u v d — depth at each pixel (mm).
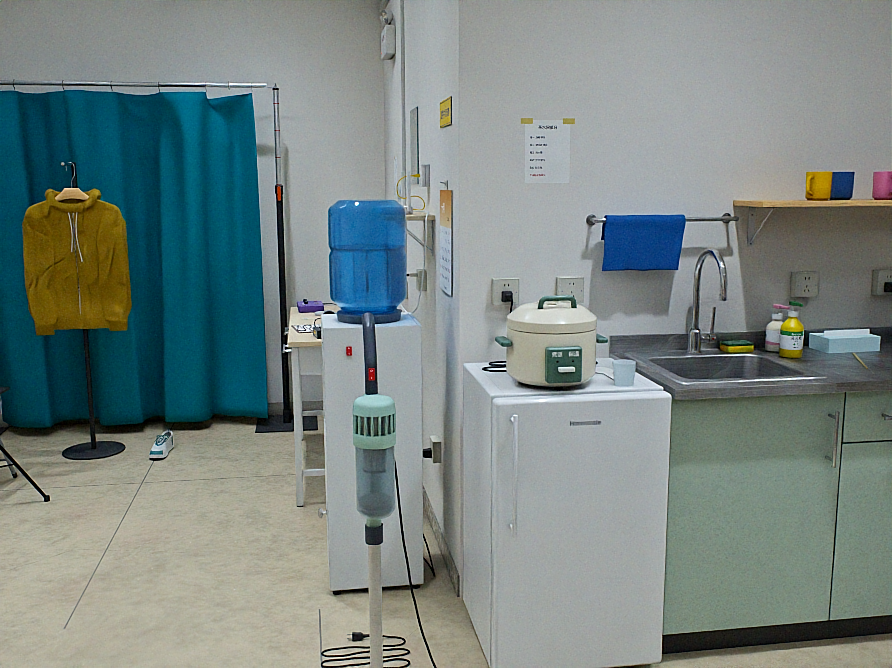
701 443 2550
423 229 3720
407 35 4064
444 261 3149
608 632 2525
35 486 3978
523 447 2393
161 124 4903
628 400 2419
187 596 3090
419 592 3112
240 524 3739
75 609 2999
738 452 2573
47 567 3328
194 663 2658
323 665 2634
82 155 4774
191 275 4973
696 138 2937
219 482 4265
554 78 2830
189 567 3323
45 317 4520
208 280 5124
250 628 2866
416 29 3749
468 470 2799
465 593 2924
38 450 4788
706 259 3011
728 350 2972
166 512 3879
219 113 5026
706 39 2888
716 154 2957
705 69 2904
